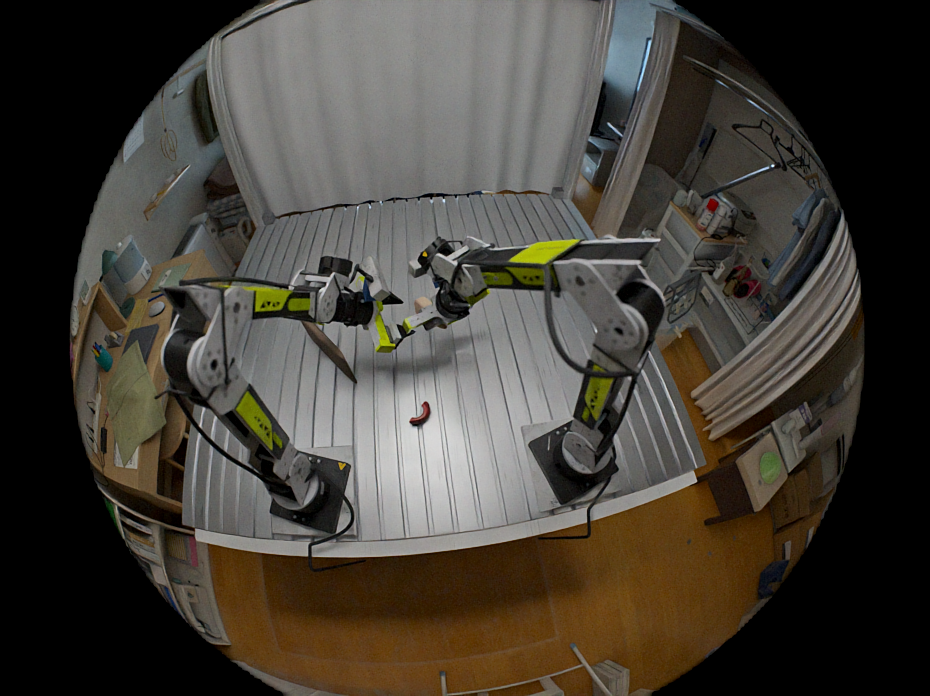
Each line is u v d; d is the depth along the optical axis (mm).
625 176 1882
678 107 1578
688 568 1072
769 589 709
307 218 1058
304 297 414
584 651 891
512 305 846
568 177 1095
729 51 867
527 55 741
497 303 848
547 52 733
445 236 1000
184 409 271
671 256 1865
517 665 872
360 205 1101
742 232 1497
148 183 1056
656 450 635
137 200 987
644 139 1639
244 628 809
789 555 791
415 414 666
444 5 575
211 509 499
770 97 829
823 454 936
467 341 776
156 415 740
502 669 861
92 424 592
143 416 683
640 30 1739
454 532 535
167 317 916
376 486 577
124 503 688
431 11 589
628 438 645
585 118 890
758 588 840
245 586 959
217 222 1962
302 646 837
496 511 560
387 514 547
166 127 1042
